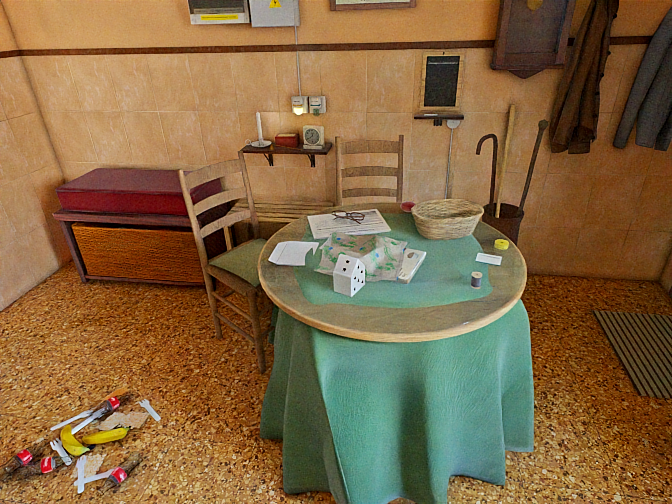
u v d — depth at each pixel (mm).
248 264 1989
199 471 1629
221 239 2745
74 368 2126
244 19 2236
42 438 1779
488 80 2251
